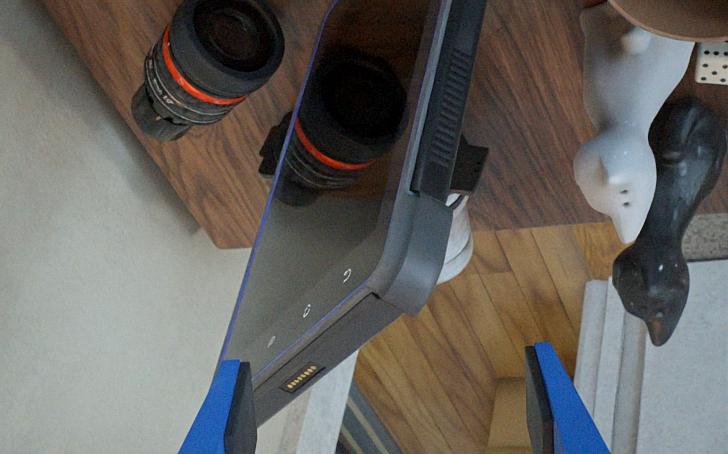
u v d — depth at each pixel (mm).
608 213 529
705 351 1900
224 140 708
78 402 687
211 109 616
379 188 424
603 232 1999
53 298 674
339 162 479
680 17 473
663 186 599
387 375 2462
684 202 597
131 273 740
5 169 646
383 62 487
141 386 742
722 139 616
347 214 442
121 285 730
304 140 540
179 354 780
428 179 406
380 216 411
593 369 2003
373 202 423
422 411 2544
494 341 2303
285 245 494
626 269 573
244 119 691
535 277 2131
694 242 1986
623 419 1932
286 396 449
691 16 473
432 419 2562
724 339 1901
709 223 1944
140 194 754
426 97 424
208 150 718
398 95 451
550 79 626
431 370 2419
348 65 531
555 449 241
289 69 655
